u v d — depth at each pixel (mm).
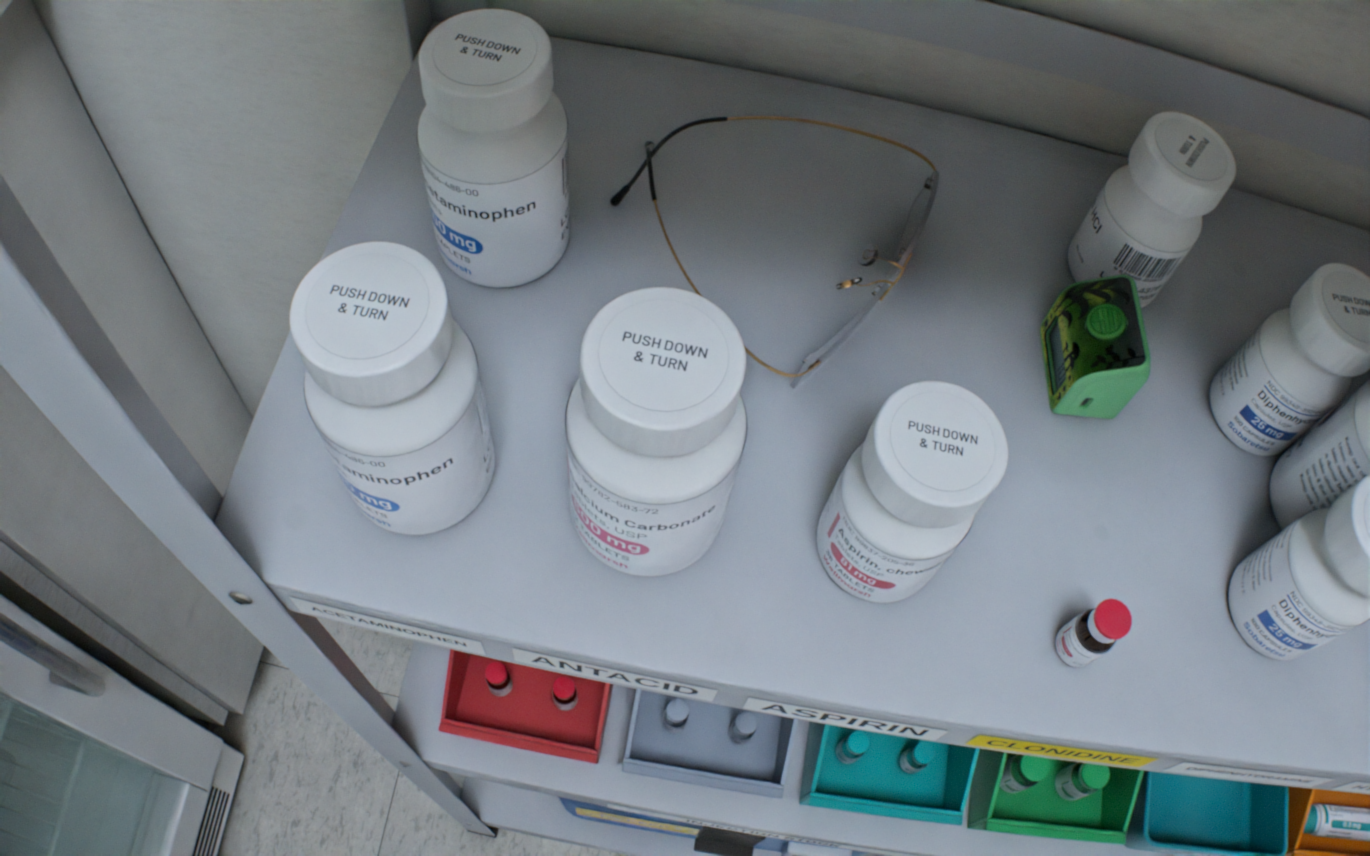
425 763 684
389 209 430
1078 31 423
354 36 513
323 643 513
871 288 430
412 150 446
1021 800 682
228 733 1131
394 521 349
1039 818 676
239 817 1088
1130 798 640
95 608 726
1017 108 481
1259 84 421
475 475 349
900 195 455
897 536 320
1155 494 395
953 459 299
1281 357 367
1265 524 393
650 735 686
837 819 673
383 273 288
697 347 286
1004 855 667
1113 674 359
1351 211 482
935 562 331
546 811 1007
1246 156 470
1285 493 384
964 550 378
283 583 351
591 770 676
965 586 371
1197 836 674
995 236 449
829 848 893
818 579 368
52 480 636
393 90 546
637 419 274
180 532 310
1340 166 458
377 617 359
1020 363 419
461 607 353
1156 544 385
